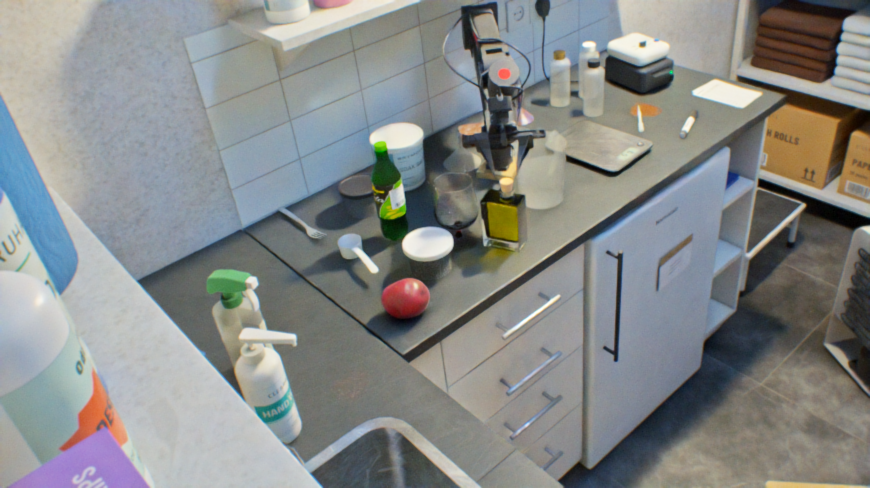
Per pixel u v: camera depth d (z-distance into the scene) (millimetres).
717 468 2093
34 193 579
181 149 1530
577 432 1957
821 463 2075
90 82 1359
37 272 430
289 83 1631
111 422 390
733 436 2176
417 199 1720
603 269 1682
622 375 1973
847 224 2950
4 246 402
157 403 496
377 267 1521
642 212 1703
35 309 337
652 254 1817
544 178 1744
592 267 1656
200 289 1517
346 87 1739
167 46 1429
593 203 1639
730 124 1872
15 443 344
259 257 1590
